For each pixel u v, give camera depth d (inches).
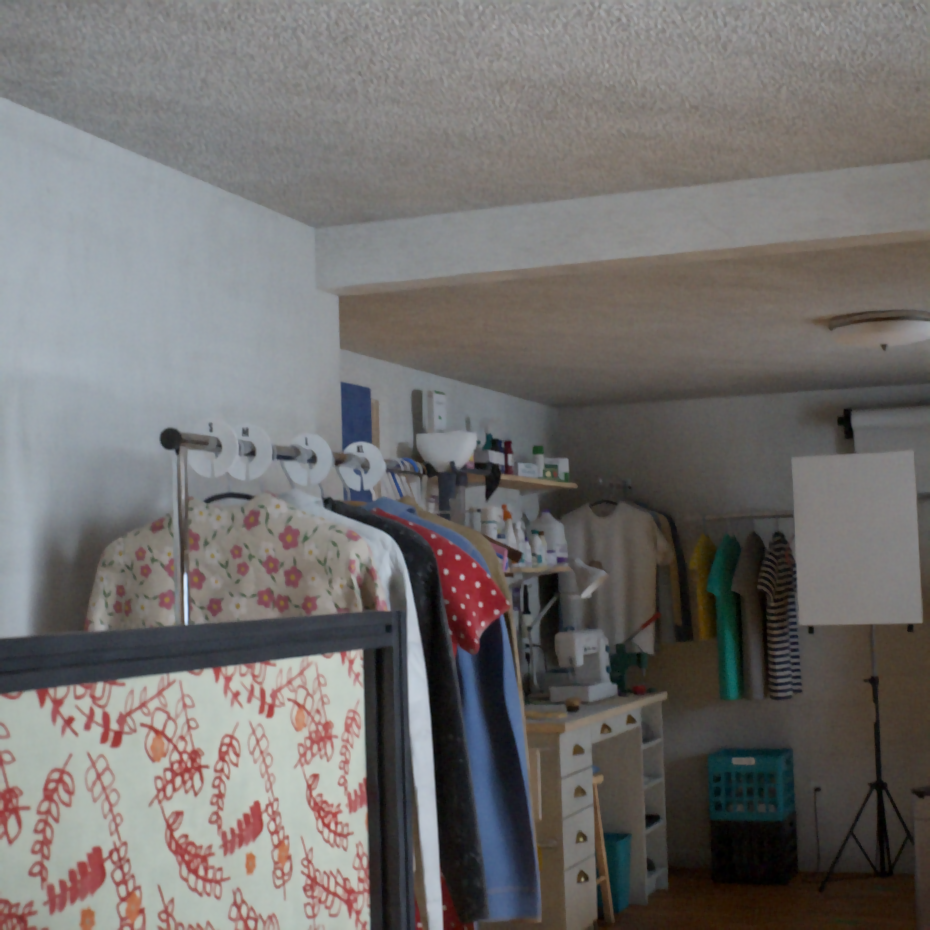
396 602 101.28
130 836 56.33
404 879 73.76
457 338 218.37
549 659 302.96
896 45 99.52
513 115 112.67
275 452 104.51
